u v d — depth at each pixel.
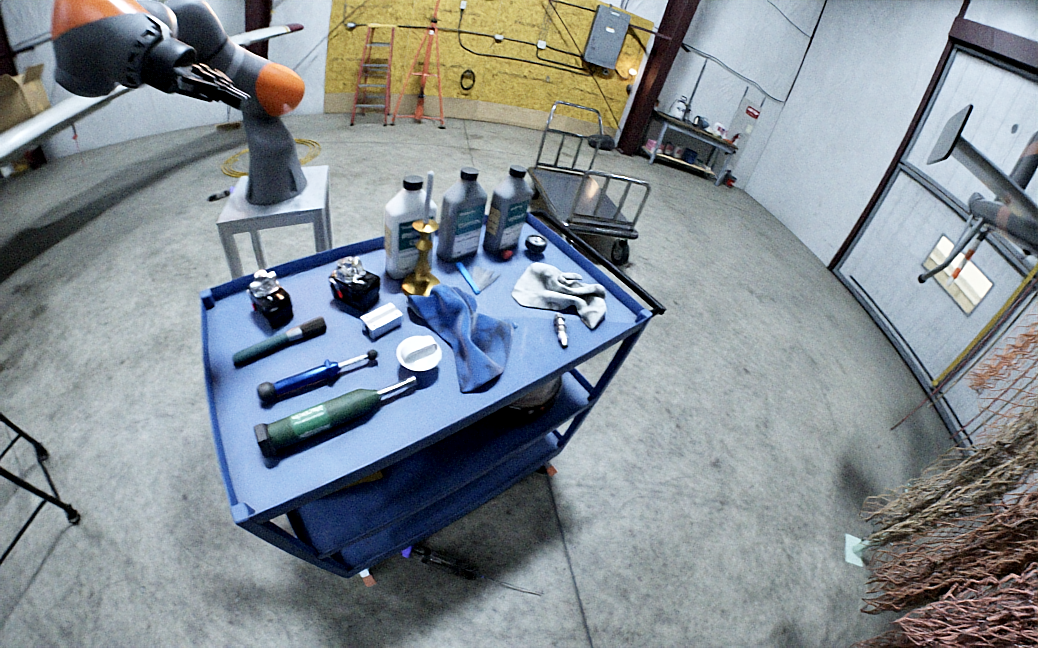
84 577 0.395
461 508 1.052
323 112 4.254
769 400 2.059
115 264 1.423
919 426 2.382
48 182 1.744
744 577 1.167
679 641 0.945
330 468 0.447
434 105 4.688
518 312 0.783
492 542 1.161
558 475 1.424
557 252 0.997
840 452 1.845
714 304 2.726
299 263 0.697
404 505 0.735
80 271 1.244
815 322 3.155
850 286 4.523
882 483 1.688
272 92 0.686
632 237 2.559
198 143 3.039
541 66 4.541
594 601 1.054
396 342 0.645
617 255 2.725
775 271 3.779
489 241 0.902
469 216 0.788
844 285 4.675
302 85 0.769
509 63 4.427
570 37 4.235
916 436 2.231
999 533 0.203
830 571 1.177
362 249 0.797
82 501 0.566
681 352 2.180
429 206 0.627
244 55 0.551
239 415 0.448
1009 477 0.261
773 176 6.053
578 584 1.097
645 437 1.656
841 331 3.260
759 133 5.869
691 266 3.099
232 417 0.440
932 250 2.937
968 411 2.281
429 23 3.716
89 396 0.851
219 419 0.428
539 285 0.856
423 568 1.028
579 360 0.699
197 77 0.253
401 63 4.070
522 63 4.460
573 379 1.134
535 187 3.089
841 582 1.120
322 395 0.526
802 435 1.890
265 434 0.402
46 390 0.702
